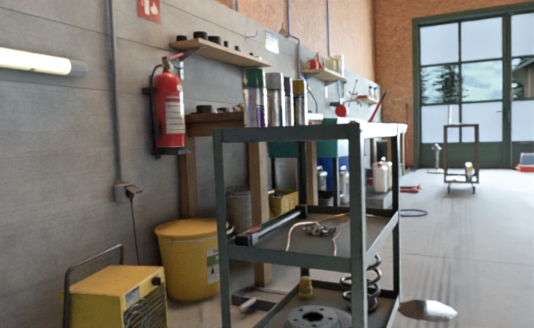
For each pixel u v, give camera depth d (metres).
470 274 1.992
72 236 1.520
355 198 0.867
